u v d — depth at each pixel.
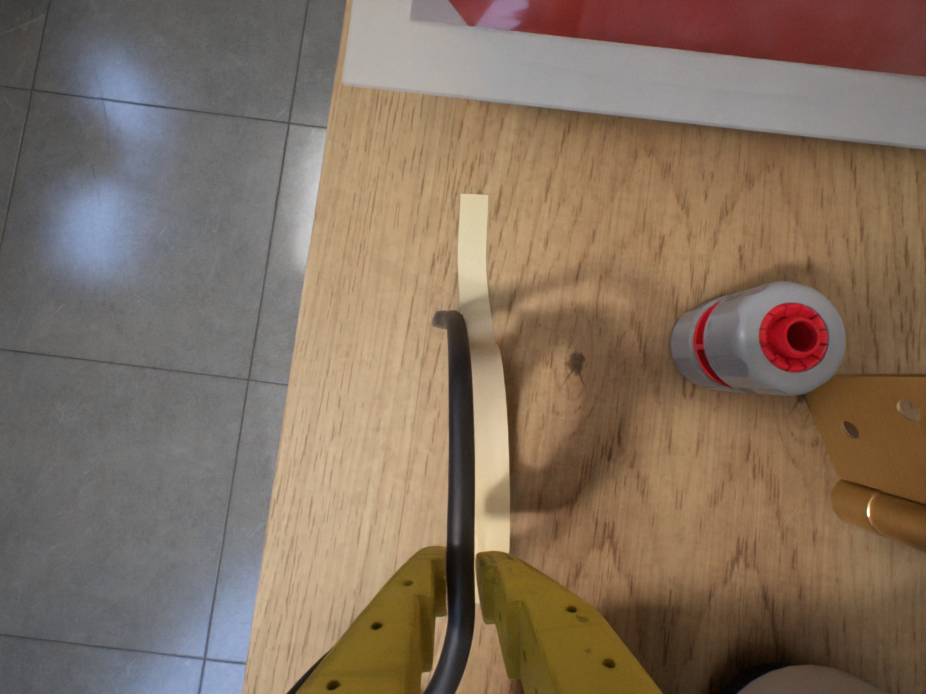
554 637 0.060
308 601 0.180
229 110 1.018
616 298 0.190
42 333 0.978
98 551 0.948
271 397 0.975
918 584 0.183
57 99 1.014
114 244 0.994
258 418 0.972
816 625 0.182
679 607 0.181
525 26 0.132
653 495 0.184
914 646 0.182
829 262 0.192
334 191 0.191
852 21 0.124
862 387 0.159
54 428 0.965
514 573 0.075
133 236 0.995
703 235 0.192
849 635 0.182
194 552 0.951
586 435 0.186
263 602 0.179
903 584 0.183
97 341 0.979
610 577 0.182
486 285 0.187
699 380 0.175
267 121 1.018
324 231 0.190
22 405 0.967
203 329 0.983
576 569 0.182
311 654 0.178
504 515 0.105
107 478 0.959
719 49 0.133
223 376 0.977
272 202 1.005
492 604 0.079
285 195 1.007
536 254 0.191
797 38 0.128
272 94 1.022
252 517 0.958
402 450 0.184
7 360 0.973
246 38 1.030
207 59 1.026
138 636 0.938
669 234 0.192
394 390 0.186
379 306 0.188
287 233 1.001
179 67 1.023
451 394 0.088
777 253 0.192
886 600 0.183
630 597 0.181
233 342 0.982
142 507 0.956
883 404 0.153
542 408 0.186
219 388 0.975
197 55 1.026
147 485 0.959
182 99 1.018
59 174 1.003
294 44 1.031
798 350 0.141
